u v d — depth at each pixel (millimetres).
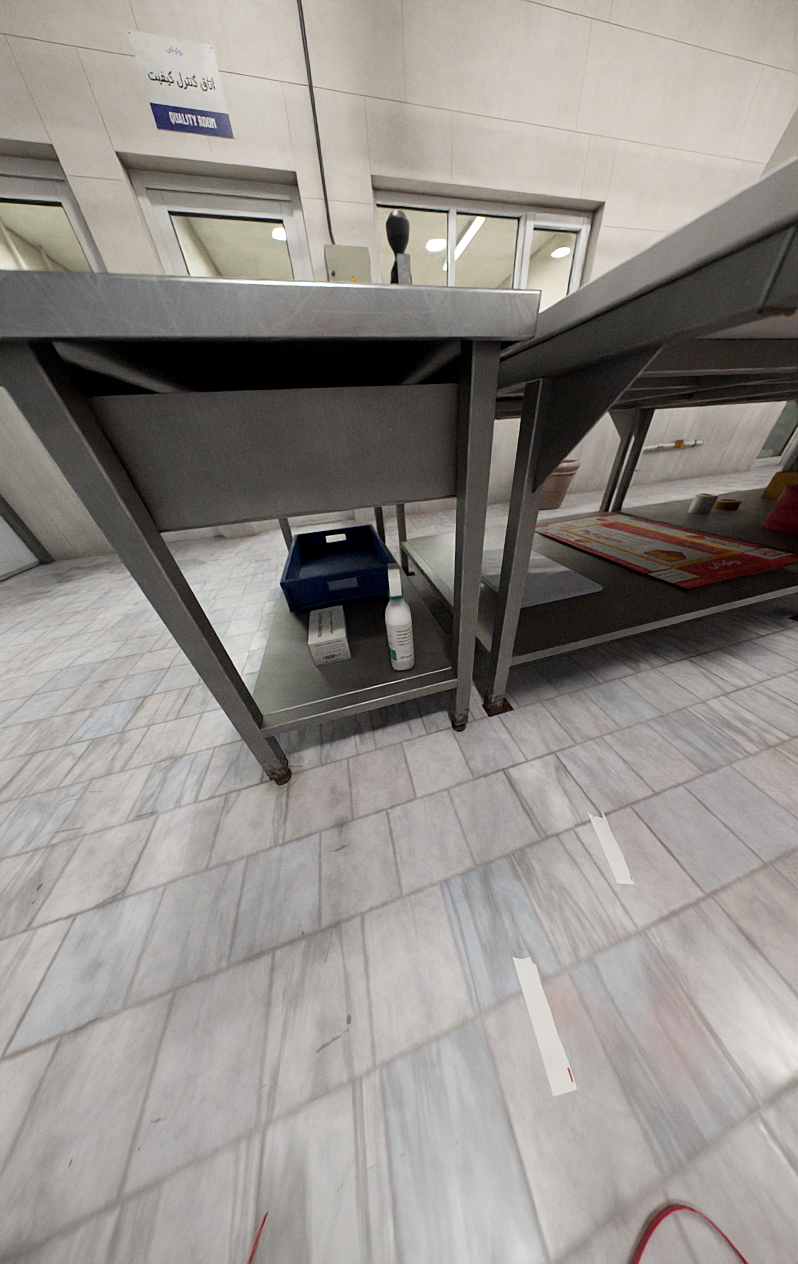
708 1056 362
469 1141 328
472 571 511
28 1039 405
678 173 2197
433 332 300
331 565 1294
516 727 781
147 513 366
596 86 1869
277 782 685
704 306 224
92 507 322
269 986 431
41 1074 381
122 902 524
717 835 552
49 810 672
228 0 1415
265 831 607
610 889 498
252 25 1463
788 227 180
